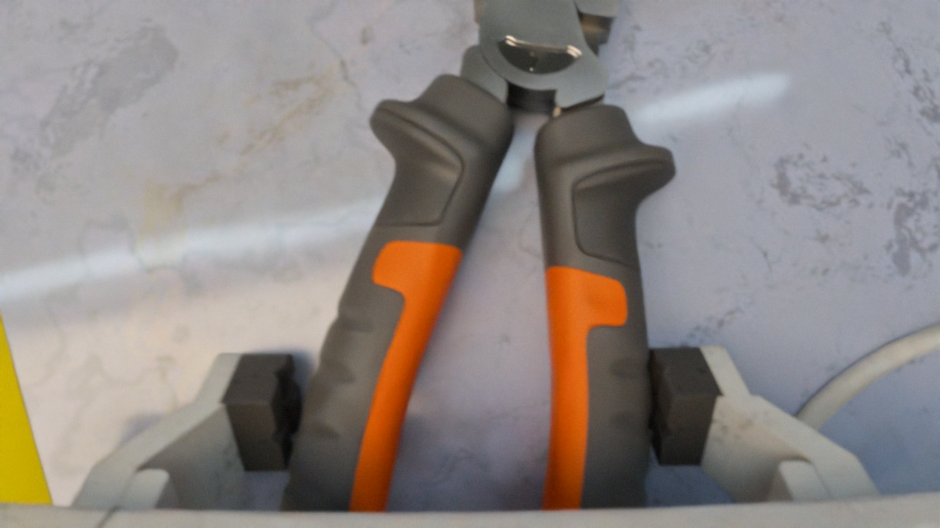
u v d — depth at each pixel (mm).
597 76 135
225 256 145
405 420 143
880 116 154
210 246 145
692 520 83
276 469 126
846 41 156
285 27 151
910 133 154
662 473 144
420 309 122
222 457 119
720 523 82
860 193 152
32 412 140
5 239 143
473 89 129
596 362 121
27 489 137
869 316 149
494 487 142
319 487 116
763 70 154
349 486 115
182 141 147
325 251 146
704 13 155
